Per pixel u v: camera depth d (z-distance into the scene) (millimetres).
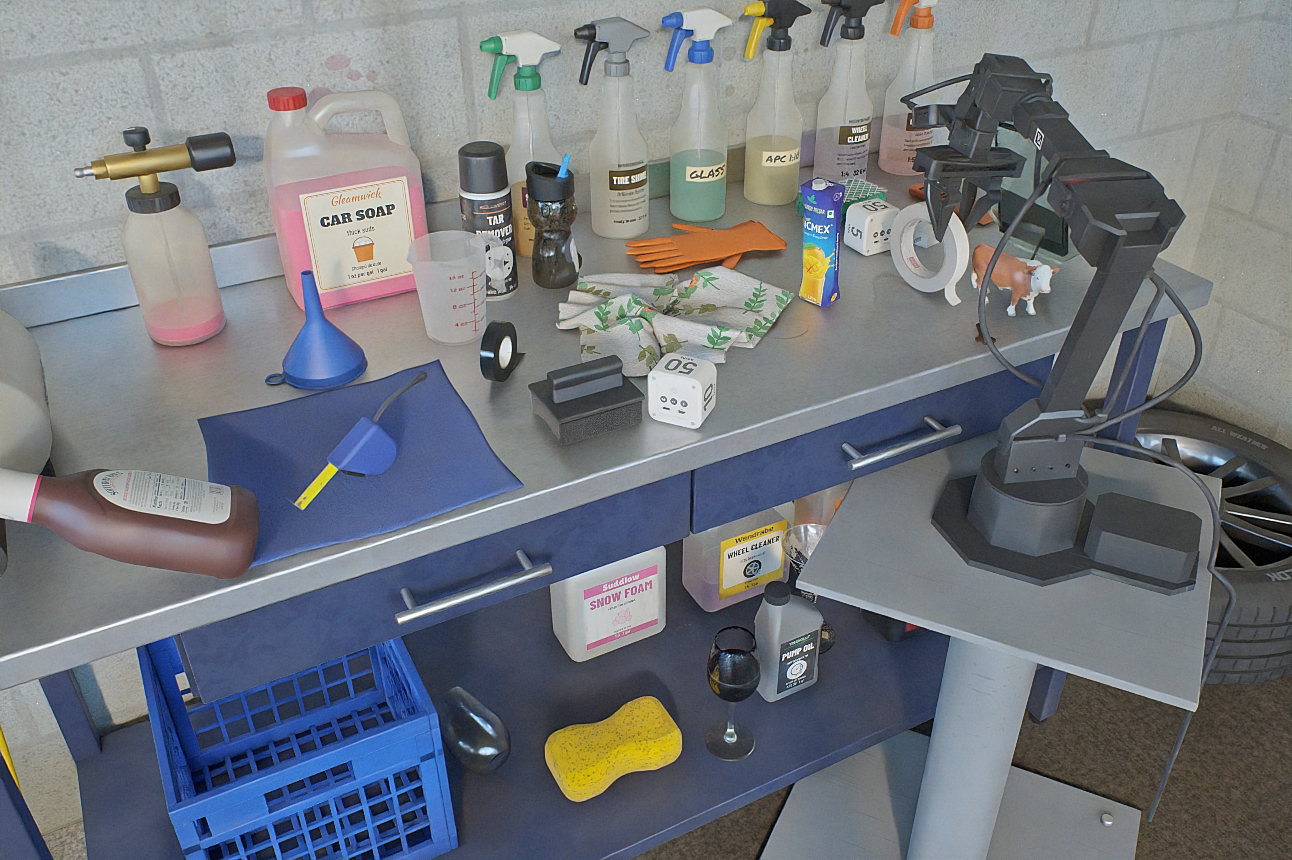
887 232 1573
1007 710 1454
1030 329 1395
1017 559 1288
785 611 1707
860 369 1315
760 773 1682
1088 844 1788
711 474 1273
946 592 1255
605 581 1804
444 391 1273
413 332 1400
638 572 1830
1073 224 1083
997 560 1287
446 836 1552
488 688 1830
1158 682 1138
